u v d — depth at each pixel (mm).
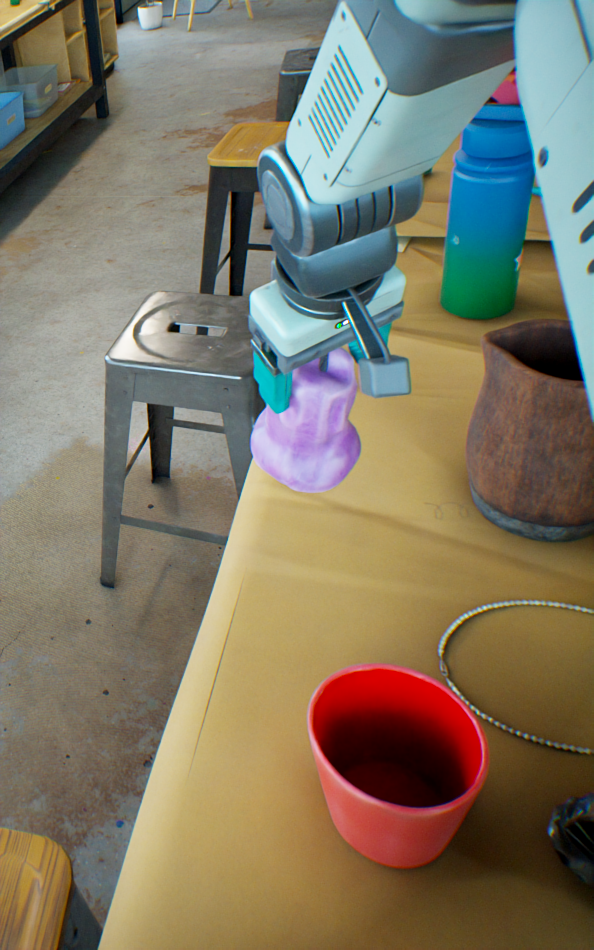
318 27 5969
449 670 693
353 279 545
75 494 2310
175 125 4742
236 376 1595
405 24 313
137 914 583
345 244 533
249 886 584
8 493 2363
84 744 1685
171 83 5448
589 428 710
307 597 779
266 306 601
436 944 537
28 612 1992
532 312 1092
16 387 2803
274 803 628
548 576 752
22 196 4244
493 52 328
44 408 2675
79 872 1482
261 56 5606
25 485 2378
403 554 801
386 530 829
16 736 1726
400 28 317
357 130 389
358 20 352
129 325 1812
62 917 824
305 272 540
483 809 599
